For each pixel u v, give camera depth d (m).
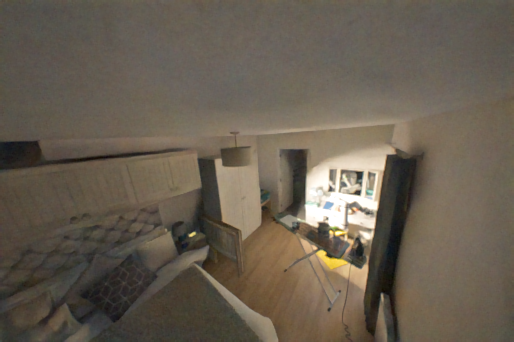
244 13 0.085
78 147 1.432
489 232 0.480
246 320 1.330
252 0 0.078
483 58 0.169
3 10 0.074
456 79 0.243
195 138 2.355
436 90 0.309
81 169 1.388
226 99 0.260
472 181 0.581
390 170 1.241
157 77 0.162
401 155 1.178
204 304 1.476
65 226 1.355
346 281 2.295
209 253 2.818
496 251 0.448
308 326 1.799
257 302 2.068
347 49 0.129
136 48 0.112
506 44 0.140
